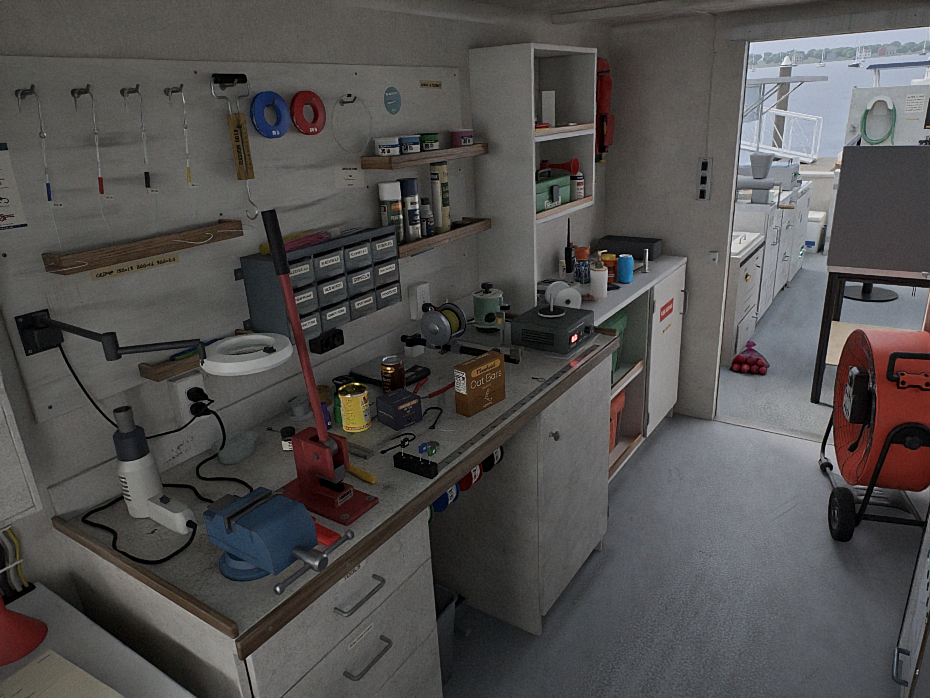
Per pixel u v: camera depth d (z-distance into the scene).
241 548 1.161
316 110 1.715
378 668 1.398
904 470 2.437
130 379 1.438
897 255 3.224
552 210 2.471
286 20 1.645
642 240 3.367
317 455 1.310
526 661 2.084
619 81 3.256
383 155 1.904
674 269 3.150
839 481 2.878
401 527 1.346
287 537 1.111
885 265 3.265
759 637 2.128
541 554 2.058
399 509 1.348
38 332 1.222
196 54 1.461
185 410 1.538
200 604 1.079
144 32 1.359
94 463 1.412
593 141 2.681
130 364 1.433
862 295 5.445
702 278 3.335
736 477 3.015
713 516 2.747
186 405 1.538
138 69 1.349
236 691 1.114
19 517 1.148
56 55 1.231
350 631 1.297
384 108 1.970
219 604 1.111
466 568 2.273
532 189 2.324
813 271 6.302
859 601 2.255
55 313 1.289
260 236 1.667
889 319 4.920
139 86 1.356
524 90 2.223
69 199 1.277
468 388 1.700
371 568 1.323
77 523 1.358
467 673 2.051
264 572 1.170
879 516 2.504
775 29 2.778
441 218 2.181
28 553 1.328
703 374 3.494
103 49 1.298
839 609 2.225
